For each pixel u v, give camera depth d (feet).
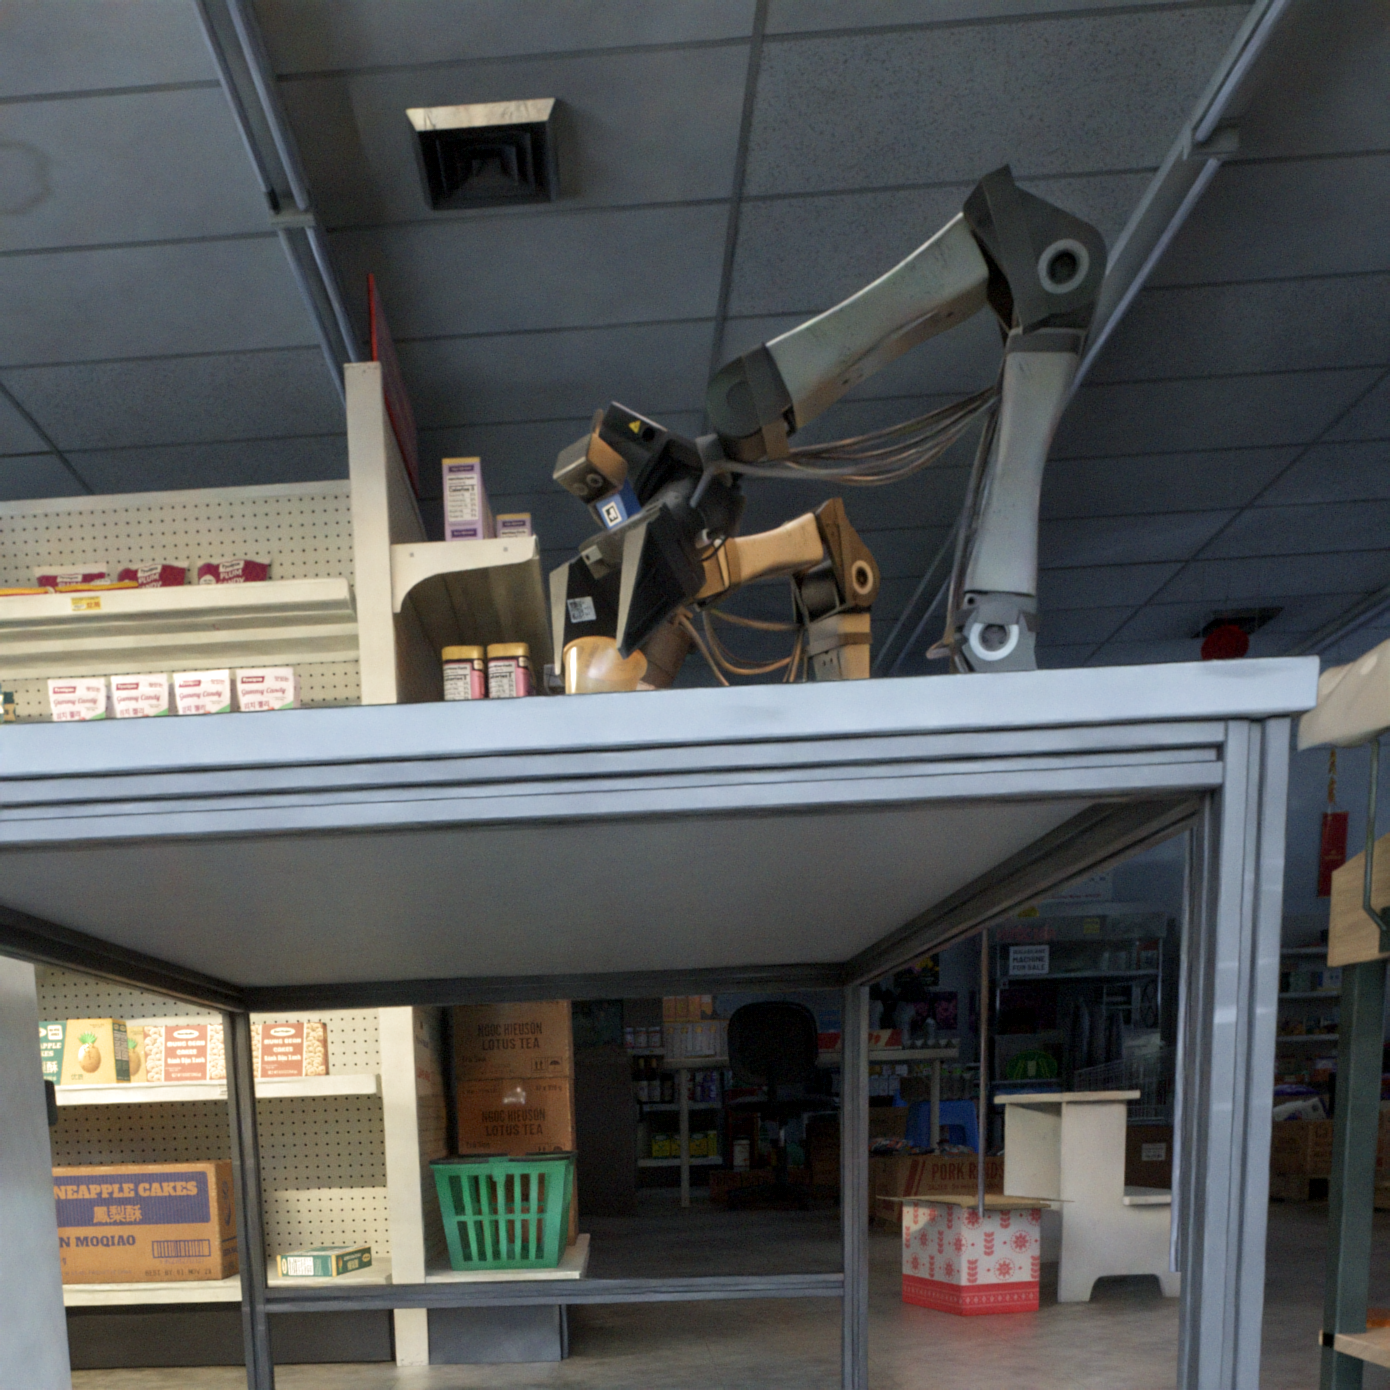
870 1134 24.558
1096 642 26.480
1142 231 13.616
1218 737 2.821
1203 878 2.944
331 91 11.617
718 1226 19.793
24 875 4.062
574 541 20.926
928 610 23.637
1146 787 2.845
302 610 9.149
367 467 8.575
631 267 14.185
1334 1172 6.892
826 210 13.393
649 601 3.785
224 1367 9.676
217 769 2.931
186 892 4.457
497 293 14.546
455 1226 9.582
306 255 13.516
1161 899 36.229
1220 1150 2.951
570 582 3.916
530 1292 7.795
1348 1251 6.851
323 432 17.347
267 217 13.199
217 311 14.684
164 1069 9.412
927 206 13.387
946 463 18.807
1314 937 35.988
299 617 9.231
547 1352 9.420
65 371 15.742
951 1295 10.854
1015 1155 12.189
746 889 4.811
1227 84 11.510
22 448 17.476
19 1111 5.517
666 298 14.752
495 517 19.983
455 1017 10.955
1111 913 35.295
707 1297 7.721
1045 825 3.869
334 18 10.849
